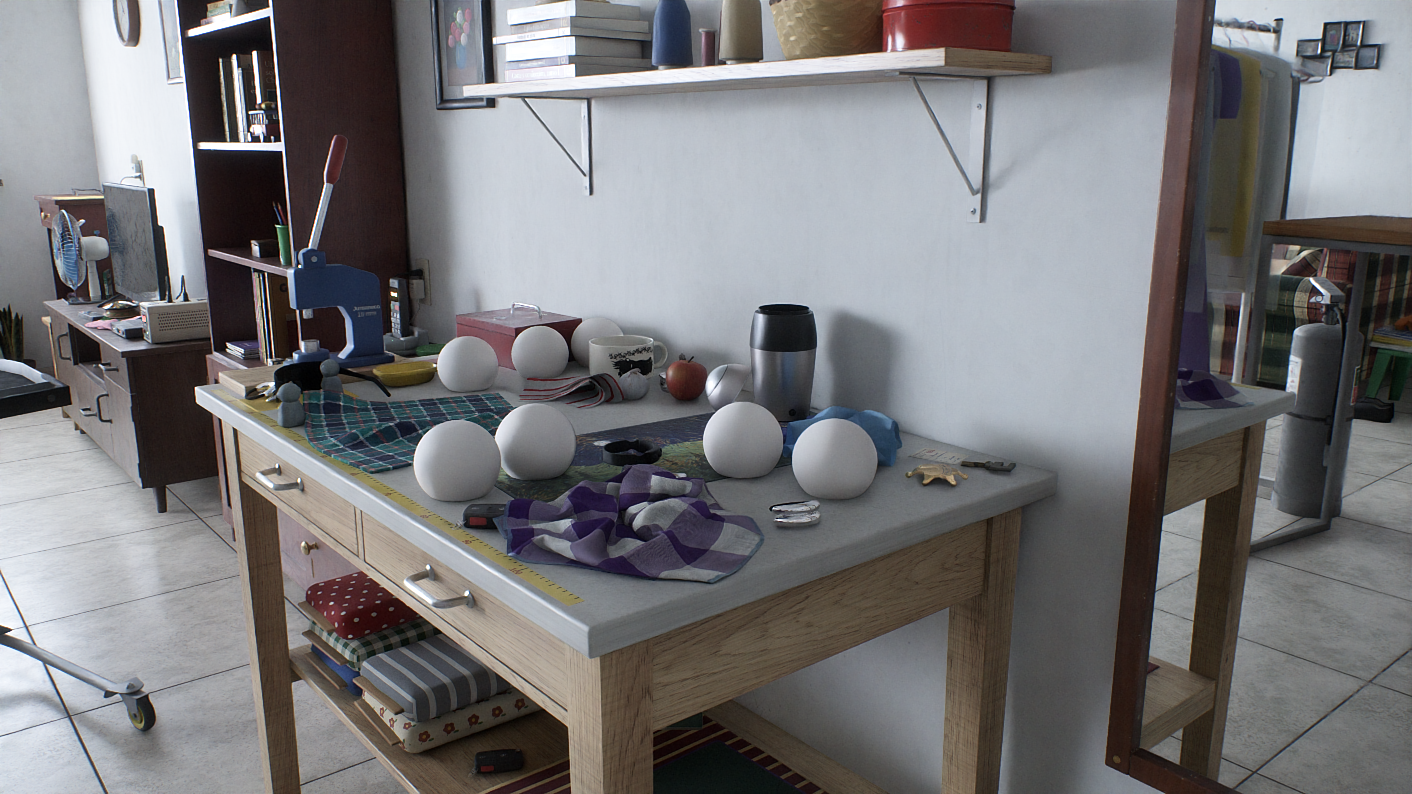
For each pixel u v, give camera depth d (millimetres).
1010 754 1478
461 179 2461
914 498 1251
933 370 1484
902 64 1197
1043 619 1403
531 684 1098
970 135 1381
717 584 1010
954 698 1423
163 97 4296
